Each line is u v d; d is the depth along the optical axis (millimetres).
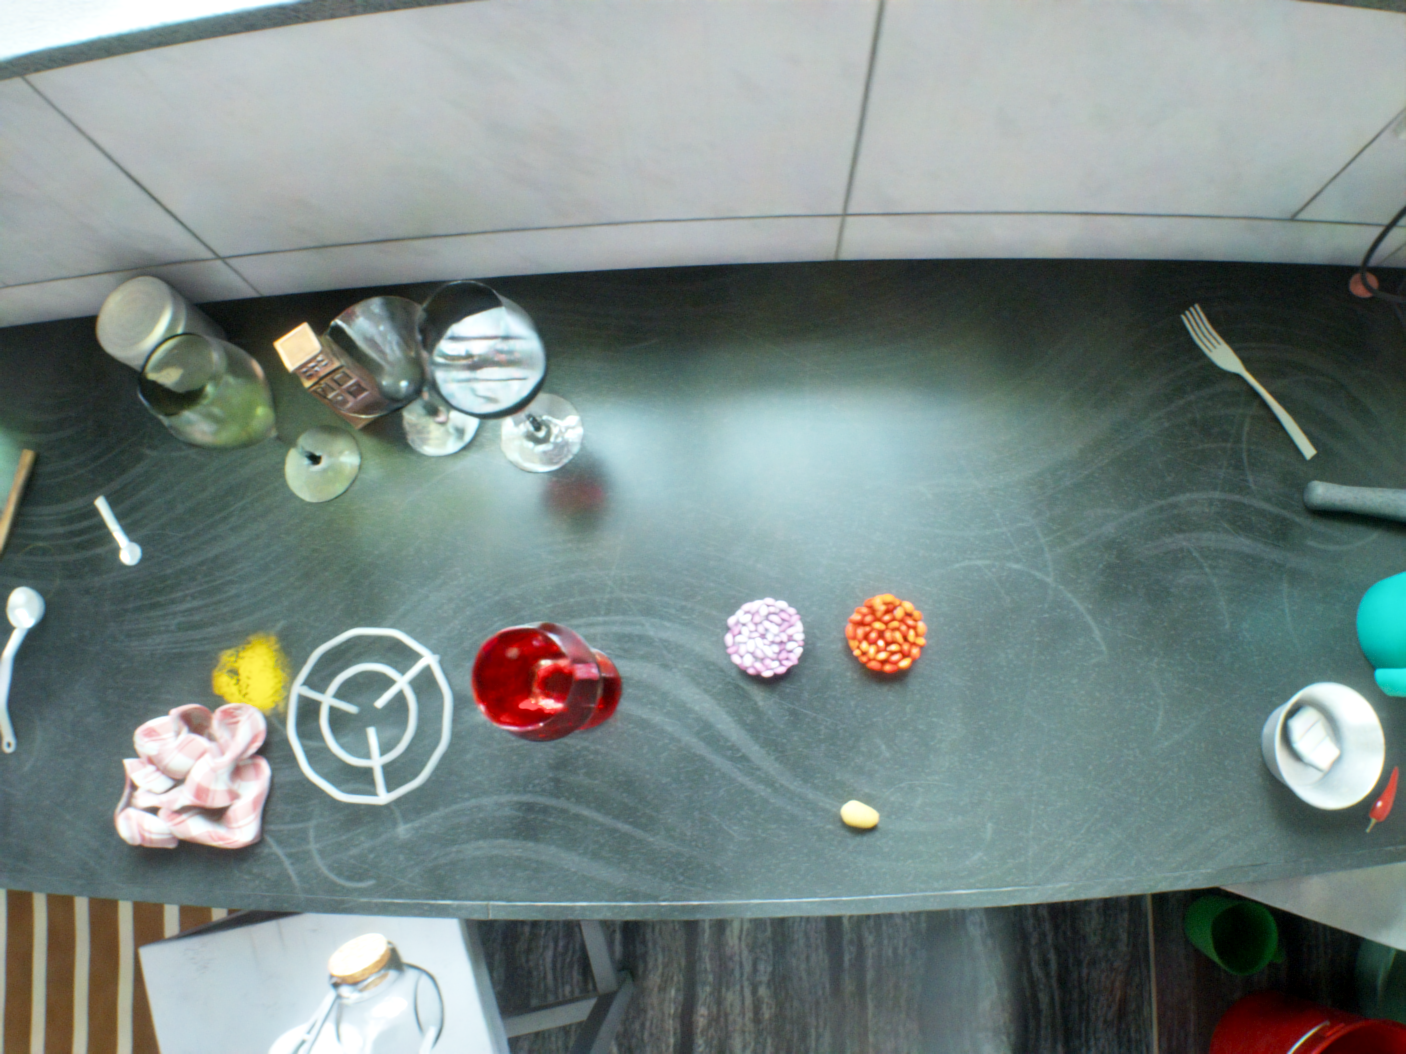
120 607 744
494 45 508
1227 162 632
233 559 750
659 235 743
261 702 722
